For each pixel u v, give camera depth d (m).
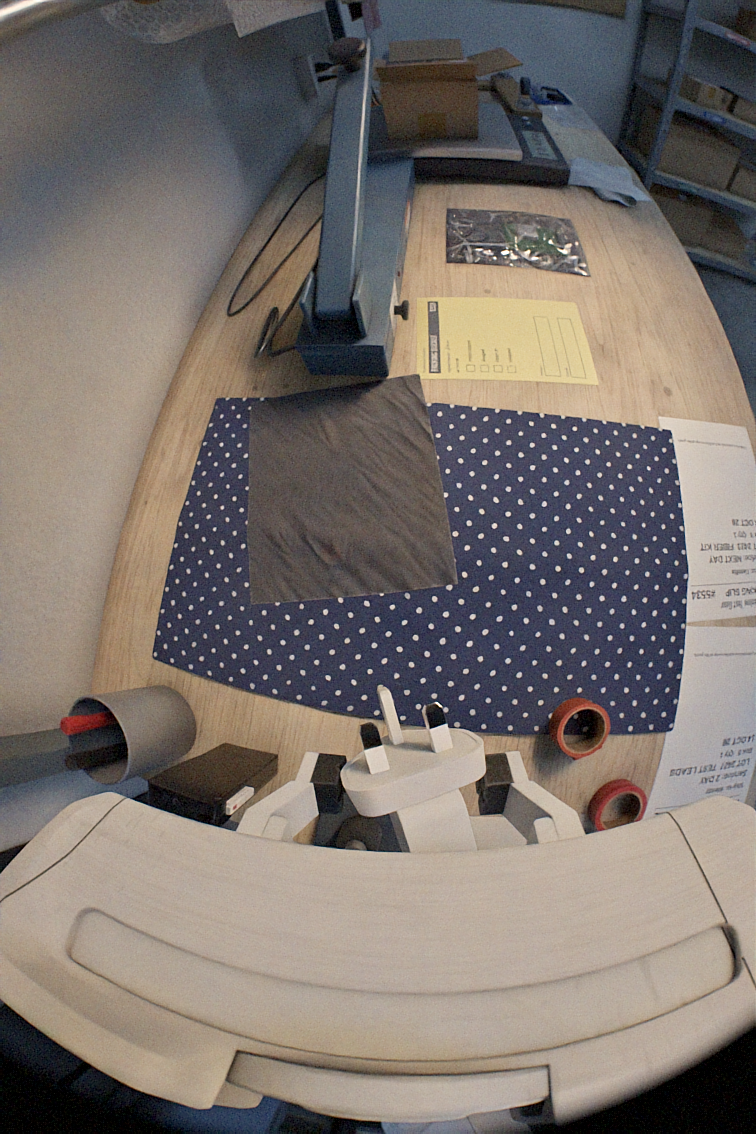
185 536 0.376
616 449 0.323
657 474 0.306
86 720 0.219
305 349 0.365
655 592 0.271
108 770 0.231
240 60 0.390
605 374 0.354
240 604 0.342
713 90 0.537
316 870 0.061
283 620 0.330
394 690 0.292
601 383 0.351
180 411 0.441
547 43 0.834
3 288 0.211
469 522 0.329
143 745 0.232
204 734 0.306
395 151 0.486
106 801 0.074
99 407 0.352
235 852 0.065
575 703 0.244
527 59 0.949
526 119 0.520
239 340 0.463
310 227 0.523
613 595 0.280
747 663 0.223
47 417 0.288
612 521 0.302
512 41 0.881
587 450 0.329
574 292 0.398
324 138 0.685
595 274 0.403
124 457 0.399
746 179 0.818
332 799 0.101
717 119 0.622
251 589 0.344
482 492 0.336
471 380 0.380
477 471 0.343
